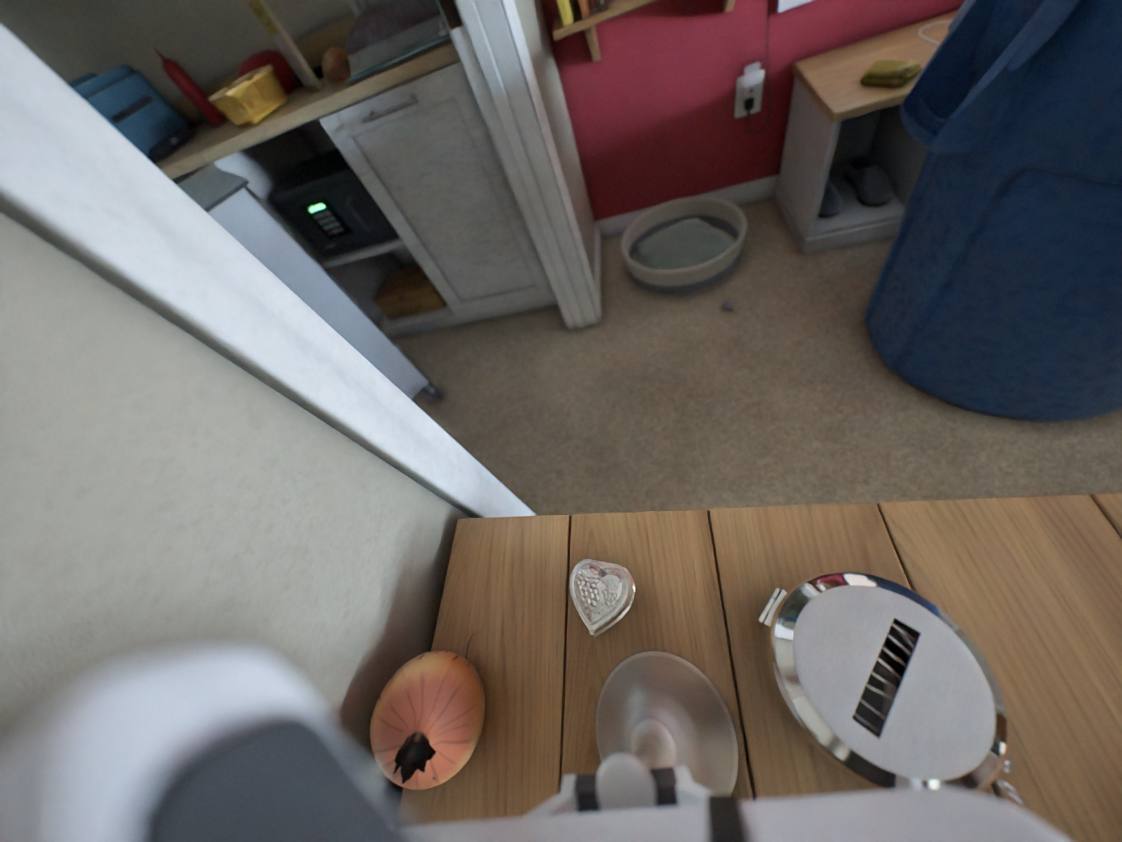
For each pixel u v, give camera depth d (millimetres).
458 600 345
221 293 205
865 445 998
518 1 935
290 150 1461
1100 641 221
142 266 174
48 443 152
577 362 1453
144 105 1248
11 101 147
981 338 820
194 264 195
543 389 1431
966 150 649
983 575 251
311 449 262
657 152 1528
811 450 1031
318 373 256
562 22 1098
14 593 141
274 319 235
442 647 328
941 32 1103
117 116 1195
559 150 1198
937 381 965
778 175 1568
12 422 145
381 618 303
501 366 1565
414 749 231
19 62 150
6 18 1303
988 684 181
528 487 1227
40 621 145
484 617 331
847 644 203
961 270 780
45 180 149
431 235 1348
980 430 939
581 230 1411
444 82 977
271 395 240
